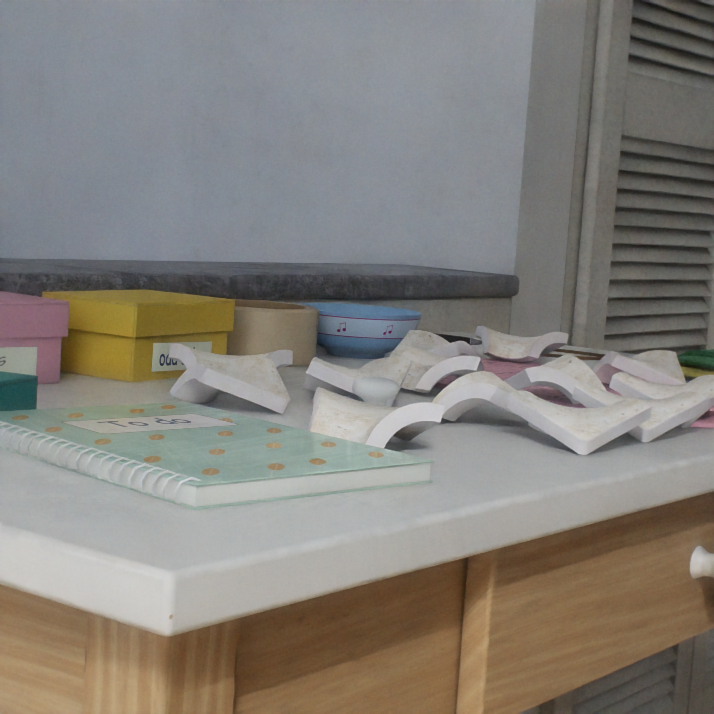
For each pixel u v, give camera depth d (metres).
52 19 2.237
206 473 0.651
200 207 2.070
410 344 1.180
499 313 1.753
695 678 2.286
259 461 0.689
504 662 0.762
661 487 0.828
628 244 1.975
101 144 2.184
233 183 2.031
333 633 0.671
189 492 0.630
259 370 0.945
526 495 0.714
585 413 0.862
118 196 2.167
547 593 0.790
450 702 0.758
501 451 0.836
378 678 0.704
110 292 1.092
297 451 0.724
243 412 0.917
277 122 1.980
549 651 0.799
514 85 1.759
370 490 0.696
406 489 0.705
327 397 0.821
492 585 0.744
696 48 2.045
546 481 0.751
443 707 0.753
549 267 1.833
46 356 0.982
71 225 2.229
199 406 0.852
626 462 0.828
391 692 0.714
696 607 0.948
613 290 1.939
